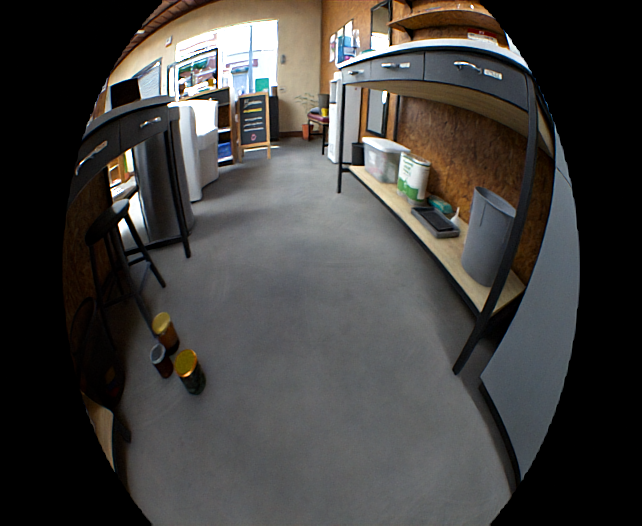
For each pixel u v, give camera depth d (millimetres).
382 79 899
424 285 1016
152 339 699
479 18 420
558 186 199
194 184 1624
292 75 3679
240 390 622
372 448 511
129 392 501
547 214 507
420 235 957
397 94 1475
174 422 494
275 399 614
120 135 380
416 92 1025
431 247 886
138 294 629
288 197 1751
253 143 2667
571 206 148
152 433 437
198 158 1596
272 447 507
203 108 1766
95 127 198
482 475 363
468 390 600
